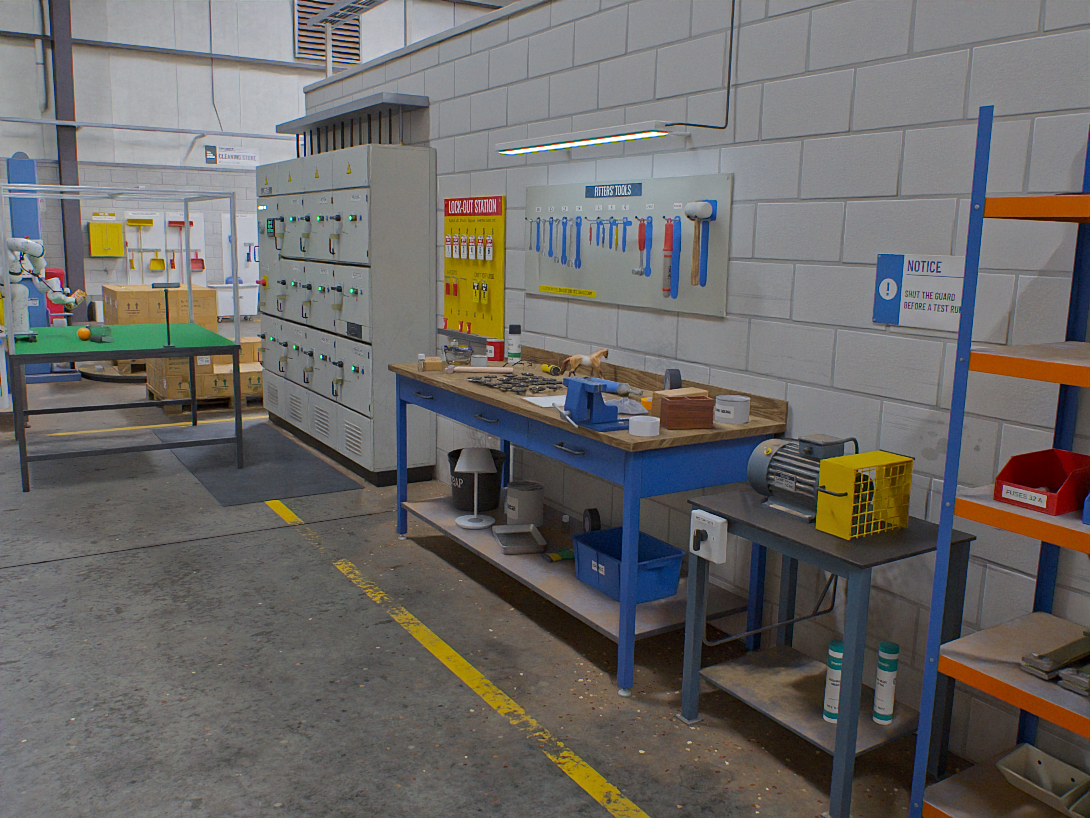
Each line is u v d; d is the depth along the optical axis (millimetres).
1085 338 2412
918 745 2344
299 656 3414
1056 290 2467
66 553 4436
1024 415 2571
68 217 14978
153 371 8186
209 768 2687
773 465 2801
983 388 2670
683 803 2568
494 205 4967
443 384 4096
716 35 3481
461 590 4083
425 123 5660
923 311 2815
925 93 2754
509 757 2780
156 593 3974
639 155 3929
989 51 2573
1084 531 1954
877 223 2935
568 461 3338
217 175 16507
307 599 3947
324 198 6004
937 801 2341
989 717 2733
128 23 15369
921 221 2800
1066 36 2391
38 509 5118
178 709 3015
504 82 4824
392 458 5729
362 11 6876
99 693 3105
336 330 6004
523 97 4679
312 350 6436
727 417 3284
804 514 2718
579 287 4365
